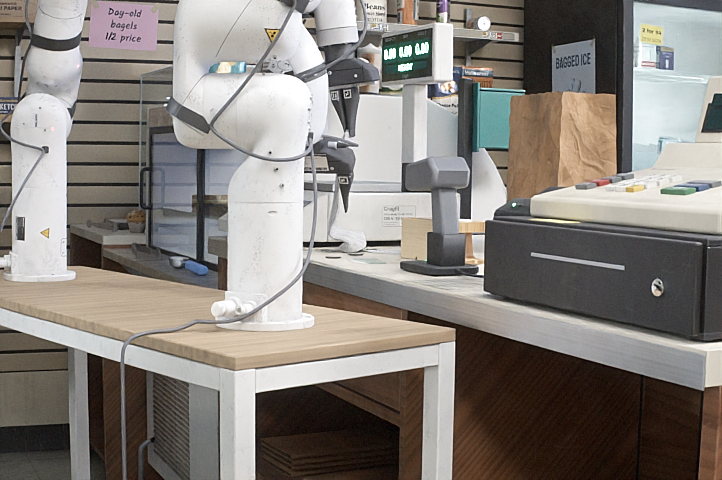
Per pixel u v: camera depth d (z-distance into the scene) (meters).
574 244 1.265
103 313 1.526
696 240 1.097
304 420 2.593
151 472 3.701
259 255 1.411
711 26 5.223
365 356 1.350
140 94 4.225
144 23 4.236
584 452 1.816
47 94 1.909
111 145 4.212
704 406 1.081
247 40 1.397
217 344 1.297
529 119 2.244
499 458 1.749
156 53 4.264
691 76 4.689
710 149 1.440
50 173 1.892
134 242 3.475
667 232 1.169
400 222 2.276
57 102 1.901
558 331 1.274
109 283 1.886
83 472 2.170
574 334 1.245
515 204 1.640
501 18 4.873
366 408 1.803
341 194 1.865
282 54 1.419
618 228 1.227
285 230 1.418
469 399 1.721
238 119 1.402
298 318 1.445
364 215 2.243
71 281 1.902
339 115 2.110
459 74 4.569
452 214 1.738
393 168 2.707
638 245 1.160
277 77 1.423
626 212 1.261
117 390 3.641
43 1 1.884
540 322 1.308
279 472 2.309
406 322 1.500
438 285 1.586
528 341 1.331
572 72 4.521
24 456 4.061
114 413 3.641
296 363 1.286
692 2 4.351
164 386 3.456
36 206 1.885
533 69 4.783
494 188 2.824
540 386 1.773
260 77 1.421
